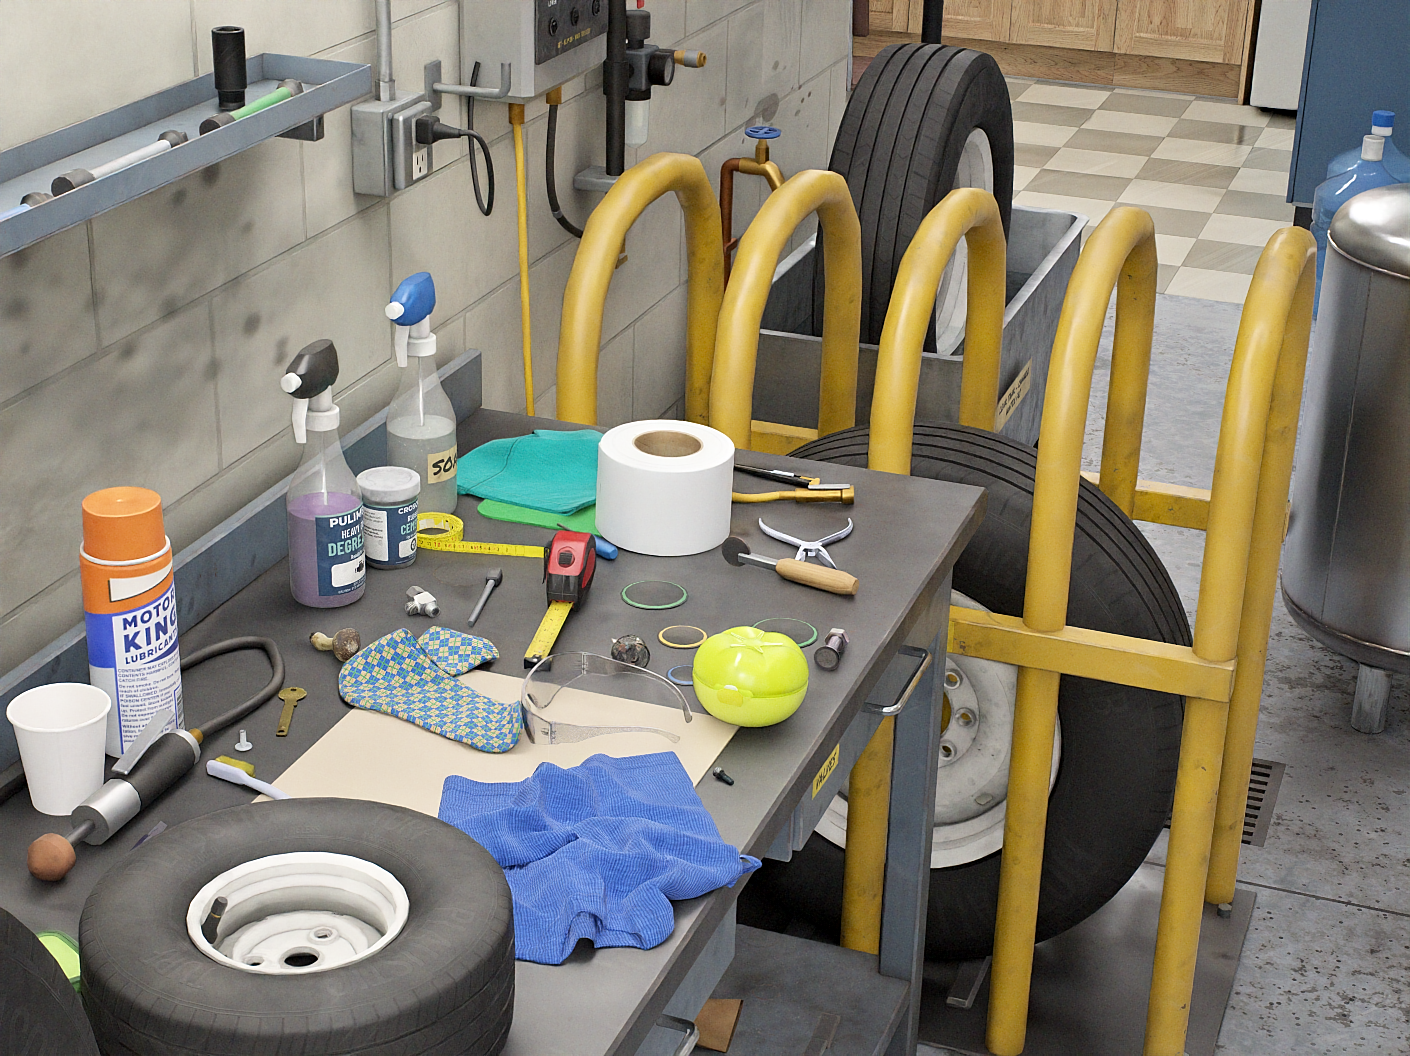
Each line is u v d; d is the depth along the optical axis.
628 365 3.662
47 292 2.164
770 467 2.886
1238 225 7.180
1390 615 4.045
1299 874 3.741
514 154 3.118
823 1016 2.956
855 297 3.489
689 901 1.982
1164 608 3.232
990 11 8.871
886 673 2.594
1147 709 3.180
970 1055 3.279
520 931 1.924
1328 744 4.142
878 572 2.608
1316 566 4.140
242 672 2.348
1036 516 2.954
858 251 3.450
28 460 2.178
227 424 2.515
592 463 2.819
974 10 8.886
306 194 2.598
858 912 3.263
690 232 3.512
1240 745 3.529
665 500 2.603
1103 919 3.595
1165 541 4.948
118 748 2.176
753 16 3.968
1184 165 7.834
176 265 2.367
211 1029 1.612
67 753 2.053
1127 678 2.976
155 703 2.164
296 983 1.642
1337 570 4.094
